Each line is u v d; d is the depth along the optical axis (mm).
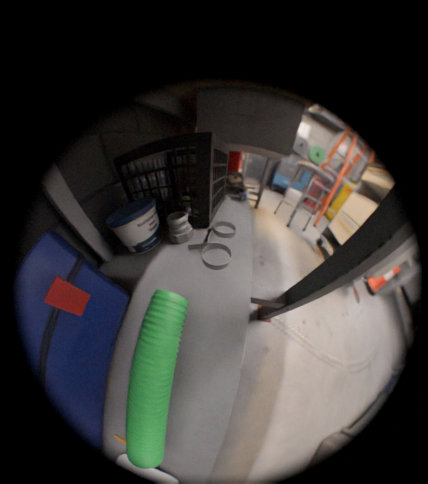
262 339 359
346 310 423
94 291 99
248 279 243
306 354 318
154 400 76
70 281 58
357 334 329
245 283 237
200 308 204
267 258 563
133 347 152
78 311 65
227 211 411
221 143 150
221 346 172
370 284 515
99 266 257
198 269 248
